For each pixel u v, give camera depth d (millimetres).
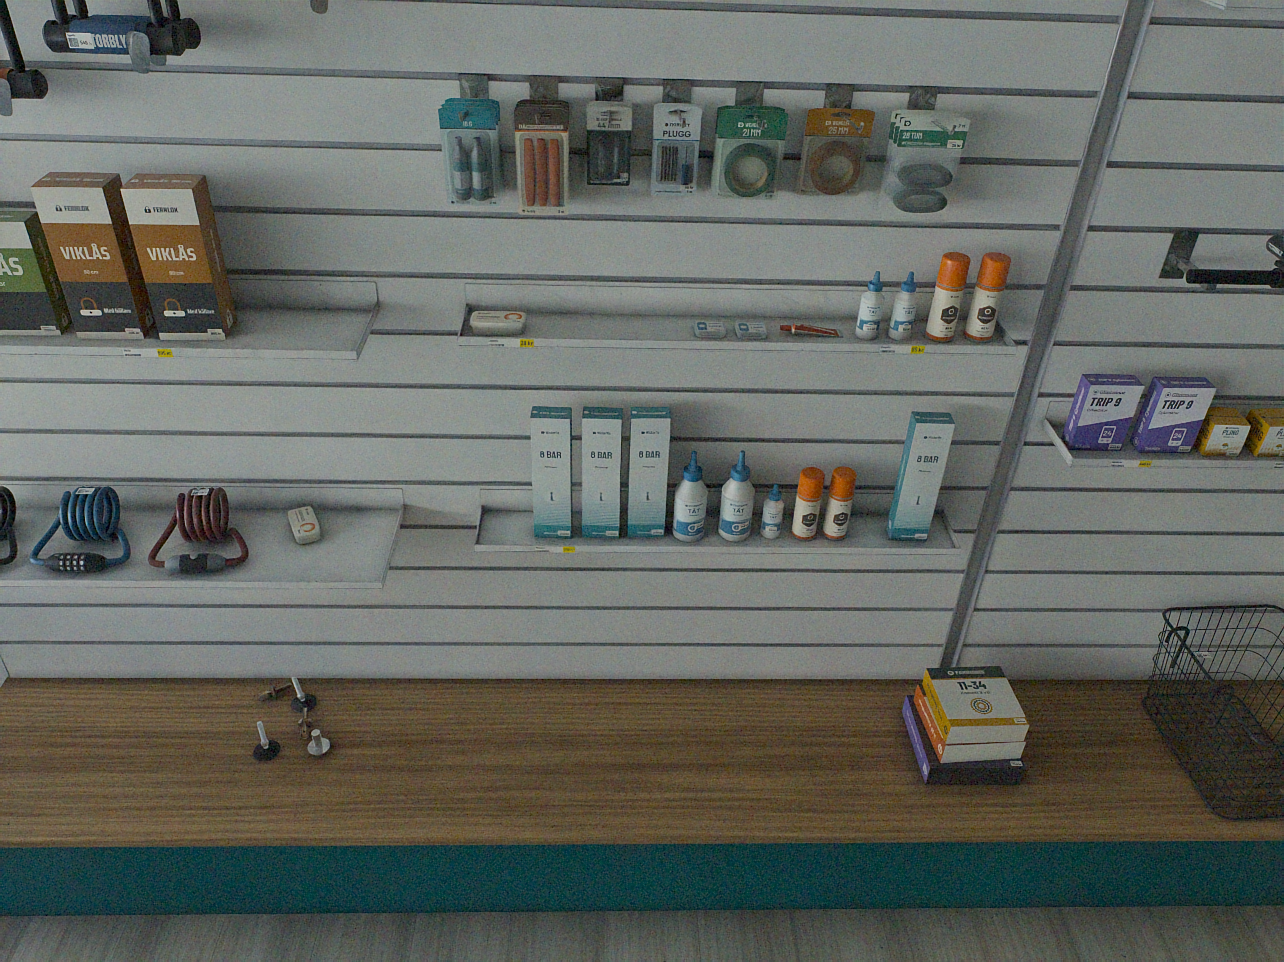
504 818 1803
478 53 1383
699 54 1392
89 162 1452
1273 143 1488
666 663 2072
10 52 1315
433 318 1610
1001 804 1864
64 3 1240
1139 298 1627
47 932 1909
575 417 1724
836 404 1725
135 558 1687
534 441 1654
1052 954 1940
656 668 2079
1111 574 1969
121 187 1415
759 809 1837
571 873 1907
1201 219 1553
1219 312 1646
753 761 1928
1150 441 1681
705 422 1738
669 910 1987
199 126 1428
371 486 1794
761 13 1365
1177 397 1633
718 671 2090
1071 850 1913
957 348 1534
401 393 1687
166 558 1690
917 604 1998
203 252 1416
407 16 1353
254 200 1491
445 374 1669
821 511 1855
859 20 1373
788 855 1895
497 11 1353
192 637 1991
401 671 2062
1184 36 1398
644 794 1856
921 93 1430
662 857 1886
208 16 1346
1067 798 1881
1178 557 1948
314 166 1465
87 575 1648
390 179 1479
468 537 1867
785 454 1782
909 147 1397
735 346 1521
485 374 1671
